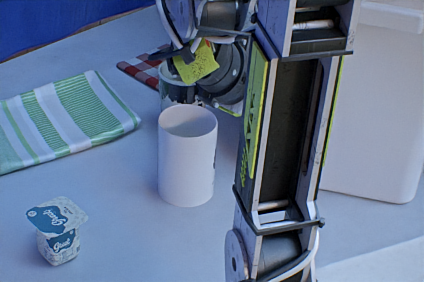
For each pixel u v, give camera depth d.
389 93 0.984
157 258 0.956
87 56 1.379
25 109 1.200
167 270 0.939
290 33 0.546
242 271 0.679
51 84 1.244
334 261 0.967
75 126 1.171
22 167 1.084
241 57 0.872
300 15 0.600
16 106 1.207
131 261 0.948
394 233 1.017
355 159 1.044
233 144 1.172
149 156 1.134
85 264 0.939
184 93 1.132
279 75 0.626
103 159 1.122
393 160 1.031
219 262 0.956
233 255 0.700
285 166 0.682
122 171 1.100
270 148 0.665
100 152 1.136
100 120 1.181
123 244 0.973
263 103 0.595
